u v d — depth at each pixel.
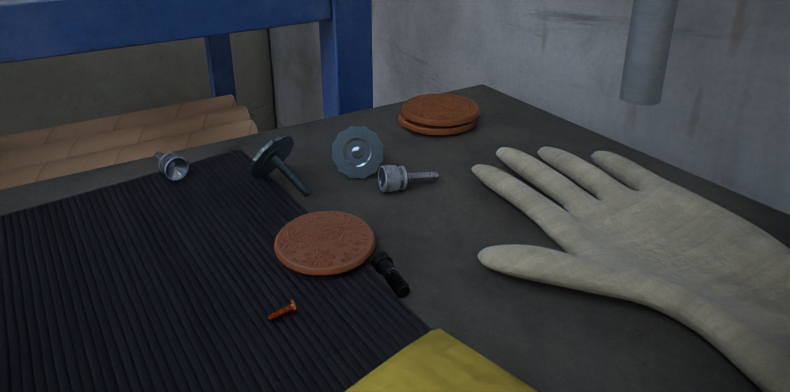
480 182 0.388
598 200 0.347
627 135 0.472
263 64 1.319
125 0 0.438
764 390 0.223
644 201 0.339
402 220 0.348
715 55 0.397
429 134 0.457
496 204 0.362
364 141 0.398
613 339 0.256
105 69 1.173
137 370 0.246
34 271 0.313
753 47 0.376
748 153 0.390
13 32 0.413
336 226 0.328
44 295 0.294
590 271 0.277
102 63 1.167
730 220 0.314
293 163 0.424
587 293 0.284
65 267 0.315
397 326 0.263
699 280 0.283
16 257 0.326
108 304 0.285
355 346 0.253
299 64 1.159
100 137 0.882
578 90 0.509
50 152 0.849
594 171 0.367
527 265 0.284
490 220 0.345
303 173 0.409
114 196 0.385
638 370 0.241
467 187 0.383
